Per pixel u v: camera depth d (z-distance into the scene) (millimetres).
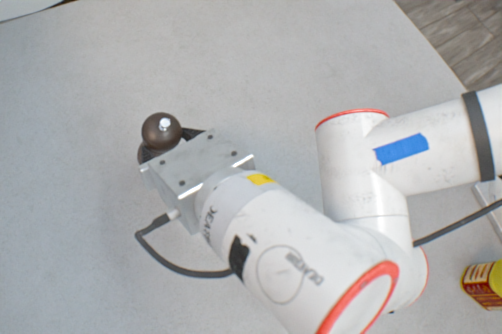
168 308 466
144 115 639
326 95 664
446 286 460
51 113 638
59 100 653
